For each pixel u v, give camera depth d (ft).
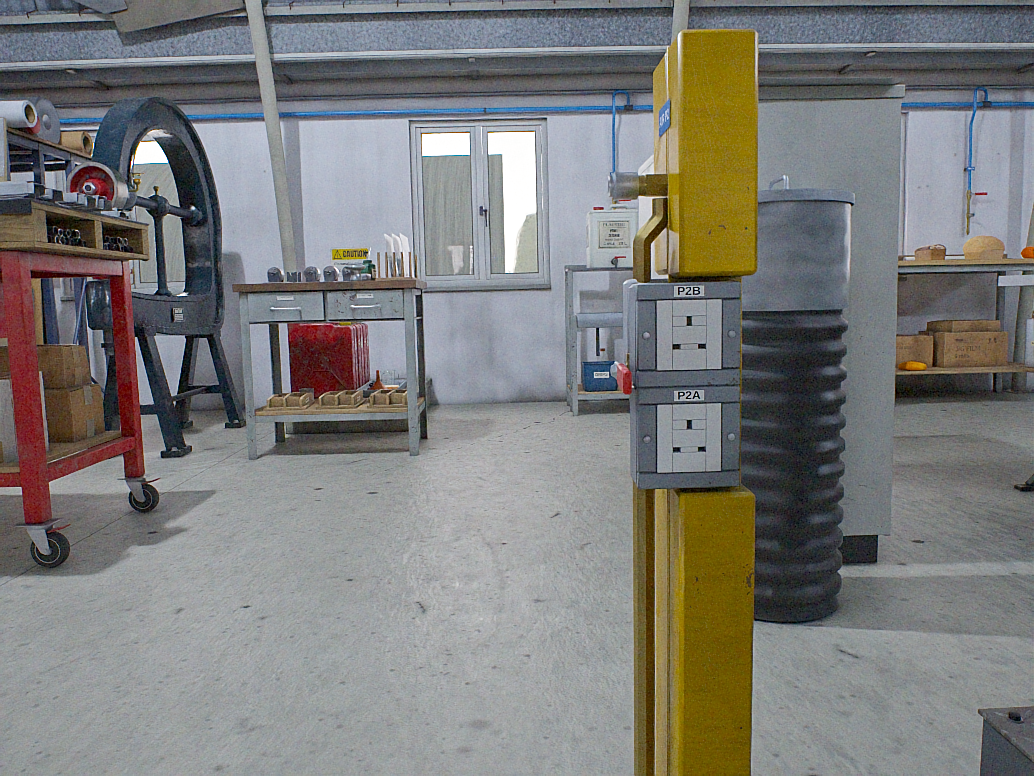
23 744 4.135
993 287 17.587
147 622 5.754
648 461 2.263
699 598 2.306
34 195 6.608
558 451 11.930
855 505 6.605
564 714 4.357
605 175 17.205
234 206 17.164
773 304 5.250
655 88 2.480
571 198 17.248
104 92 16.861
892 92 6.224
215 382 17.574
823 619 5.536
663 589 2.558
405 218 17.244
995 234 17.459
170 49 15.204
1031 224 16.660
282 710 4.462
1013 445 11.505
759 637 5.275
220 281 15.296
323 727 4.273
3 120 11.332
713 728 2.351
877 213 6.345
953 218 17.408
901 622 5.443
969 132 17.059
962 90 17.109
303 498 9.386
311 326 13.952
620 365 2.255
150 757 4.005
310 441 13.301
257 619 5.777
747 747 2.359
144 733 4.235
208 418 16.333
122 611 5.972
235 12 14.730
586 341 17.591
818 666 4.836
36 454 6.868
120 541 7.787
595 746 4.034
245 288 11.494
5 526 8.405
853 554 6.665
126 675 4.918
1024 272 16.946
